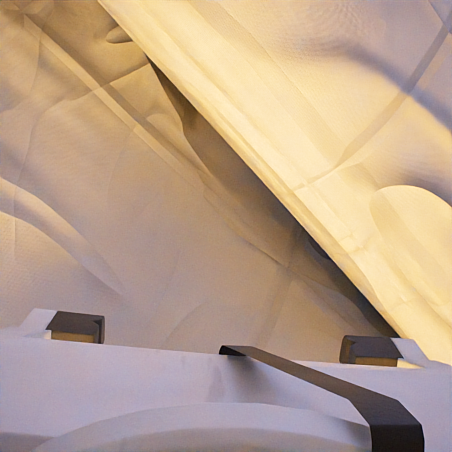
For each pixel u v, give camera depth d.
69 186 0.518
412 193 0.559
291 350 0.591
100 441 0.067
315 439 0.066
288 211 0.639
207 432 0.066
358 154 0.548
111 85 0.568
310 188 0.568
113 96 0.566
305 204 0.580
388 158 0.550
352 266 0.598
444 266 0.575
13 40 0.527
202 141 0.606
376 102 0.546
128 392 0.109
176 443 0.066
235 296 0.575
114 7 0.538
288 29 0.527
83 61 0.559
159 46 0.543
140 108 0.578
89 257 0.510
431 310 0.591
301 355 0.596
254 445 0.065
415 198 0.560
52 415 0.099
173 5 0.519
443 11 0.615
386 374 0.123
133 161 0.558
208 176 0.597
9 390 0.105
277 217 0.629
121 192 0.543
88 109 0.548
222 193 0.601
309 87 0.535
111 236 0.526
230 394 0.111
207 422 0.067
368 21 0.555
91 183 0.530
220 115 0.561
